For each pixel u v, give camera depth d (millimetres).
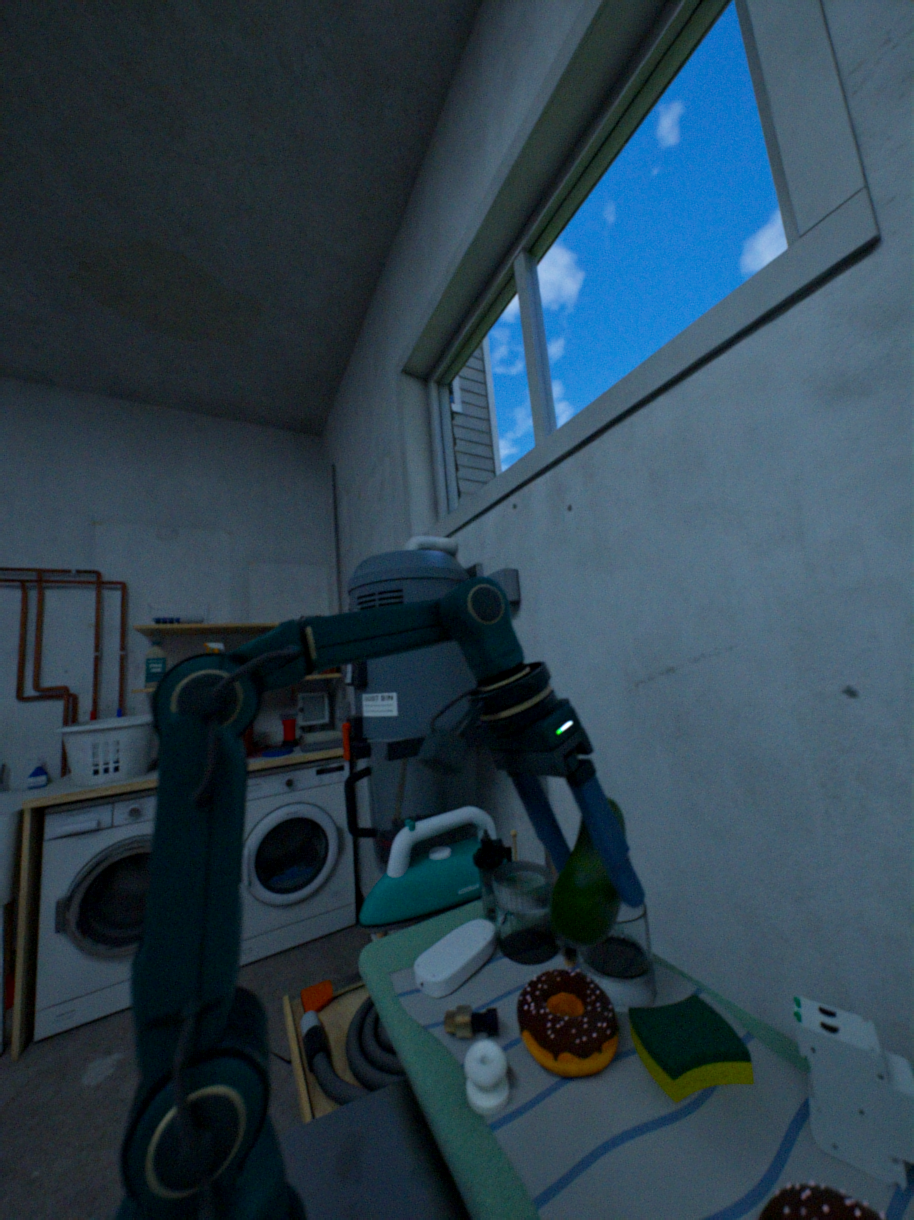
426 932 630
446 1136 357
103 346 2123
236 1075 232
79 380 2336
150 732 1875
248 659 270
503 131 1040
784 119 509
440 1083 398
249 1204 226
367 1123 412
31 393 2313
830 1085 319
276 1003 1666
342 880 2134
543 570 922
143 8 1087
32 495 2247
